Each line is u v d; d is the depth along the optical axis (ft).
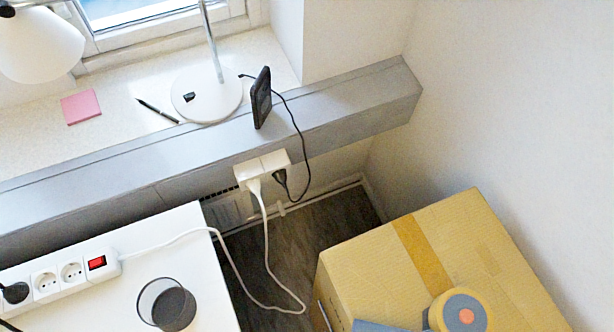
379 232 2.744
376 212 5.600
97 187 2.989
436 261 2.669
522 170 2.710
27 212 2.888
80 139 3.157
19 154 3.083
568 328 2.519
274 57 3.580
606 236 2.261
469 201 2.868
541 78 2.311
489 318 2.360
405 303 2.551
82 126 3.207
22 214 2.881
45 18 2.162
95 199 2.948
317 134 3.403
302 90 3.436
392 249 2.696
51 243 3.170
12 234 2.863
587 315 2.603
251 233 5.408
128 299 2.689
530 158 2.605
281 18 3.325
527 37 2.305
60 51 2.235
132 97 3.342
